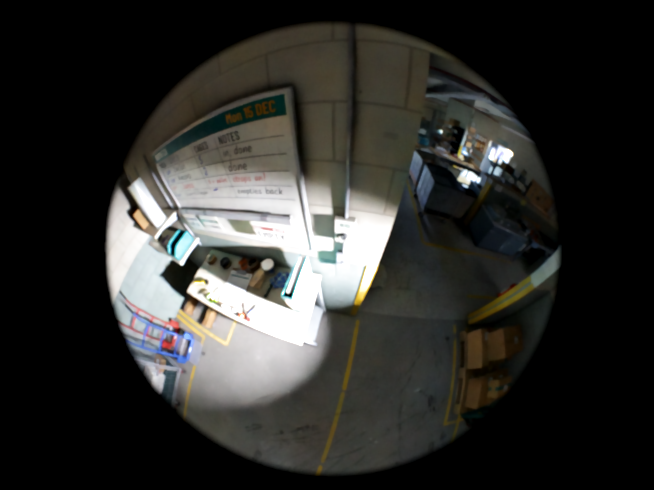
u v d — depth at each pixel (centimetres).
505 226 187.7
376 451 71.8
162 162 50.0
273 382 132.9
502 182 191.9
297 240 84.0
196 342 147.6
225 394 111.3
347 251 85.4
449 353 142.7
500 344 86.1
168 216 83.6
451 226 285.8
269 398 119.1
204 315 176.0
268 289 102.4
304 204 62.6
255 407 108.4
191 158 49.2
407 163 42.1
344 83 26.9
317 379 138.8
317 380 138.0
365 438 87.2
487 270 214.2
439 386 117.5
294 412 110.7
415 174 340.5
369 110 32.2
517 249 200.9
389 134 36.5
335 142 42.3
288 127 38.4
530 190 205.4
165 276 150.8
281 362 149.6
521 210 185.2
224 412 93.4
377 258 84.5
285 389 128.8
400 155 40.7
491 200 212.1
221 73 21.1
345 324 180.3
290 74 25.4
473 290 194.0
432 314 180.0
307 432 93.9
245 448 62.2
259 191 61.5
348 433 93.5
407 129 33.6
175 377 92.4
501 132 269.2
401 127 33.7
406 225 284.3
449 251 244.8
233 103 30.6
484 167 462.0
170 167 53.4
